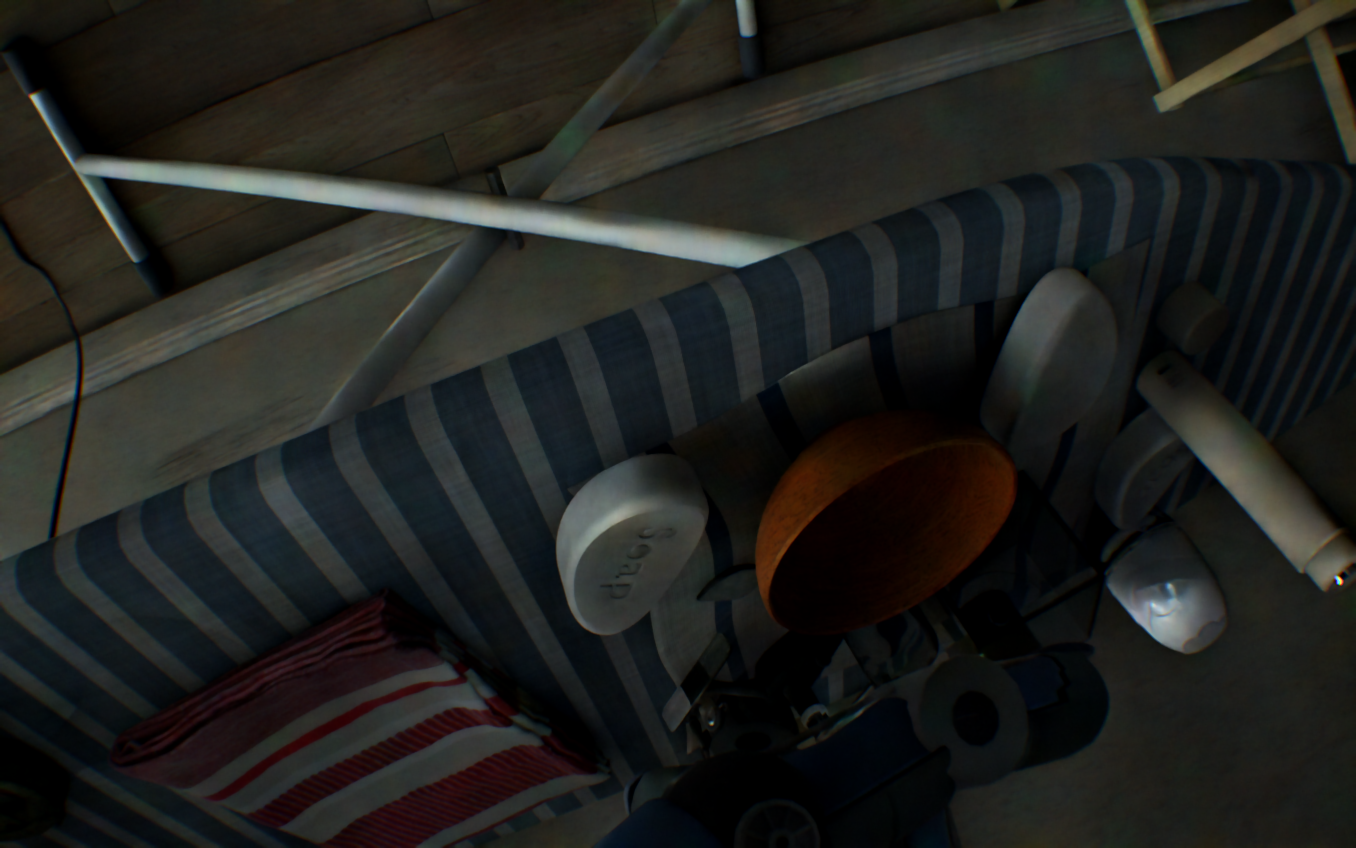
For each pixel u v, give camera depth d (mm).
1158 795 556
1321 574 361
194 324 1094
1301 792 530
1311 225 424
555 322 983
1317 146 984
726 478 392
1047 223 353
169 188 1048
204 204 1081
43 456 1000
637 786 242
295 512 321
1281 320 479
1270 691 583
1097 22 1235
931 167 1060
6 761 344
